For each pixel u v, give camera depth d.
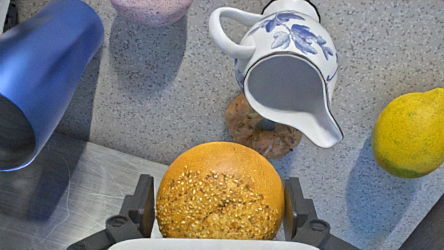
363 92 0.506
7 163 0.400
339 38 0.474
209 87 0.531
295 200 0.251
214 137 0.572
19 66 0.372
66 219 0.497
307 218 0.241
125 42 0.513
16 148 0.414
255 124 0.535
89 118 0.584
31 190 0.513
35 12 0.508
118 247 0.207
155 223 0.521
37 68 0.383
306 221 0.242
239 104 0.513
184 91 0.539
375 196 0.590
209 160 0.260
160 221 0.271
